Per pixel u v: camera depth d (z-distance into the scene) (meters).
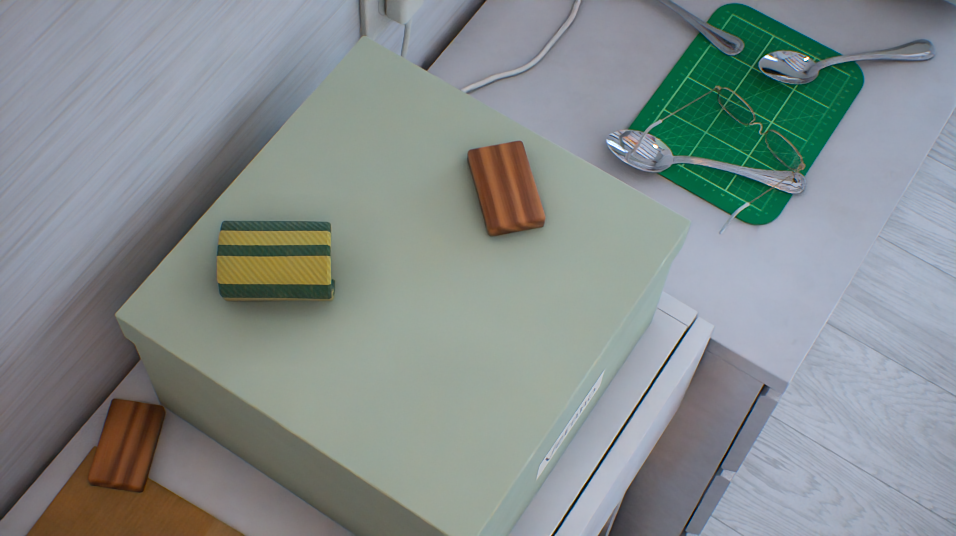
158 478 1.137
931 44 1.463
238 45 1.079
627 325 1.058
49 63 0.873
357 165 1.085
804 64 1.442
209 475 1.140
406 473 0.965
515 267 1.046
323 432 0.977
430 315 1.024
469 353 1.011
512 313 1.028
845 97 1.428
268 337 1.011
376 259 1.045
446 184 1.079
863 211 1.366
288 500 1.132
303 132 1.098
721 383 1.351
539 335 1.020
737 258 1.336
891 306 2.200
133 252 1.107
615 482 1.162
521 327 1.022
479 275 1.042
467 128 1.105
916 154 1.401
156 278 1.031
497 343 1.015
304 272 0.989
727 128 1.405
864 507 2.039
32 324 1.026
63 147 0.938
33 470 1.155
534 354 1.012
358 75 1.126
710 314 1.306
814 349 2.159
